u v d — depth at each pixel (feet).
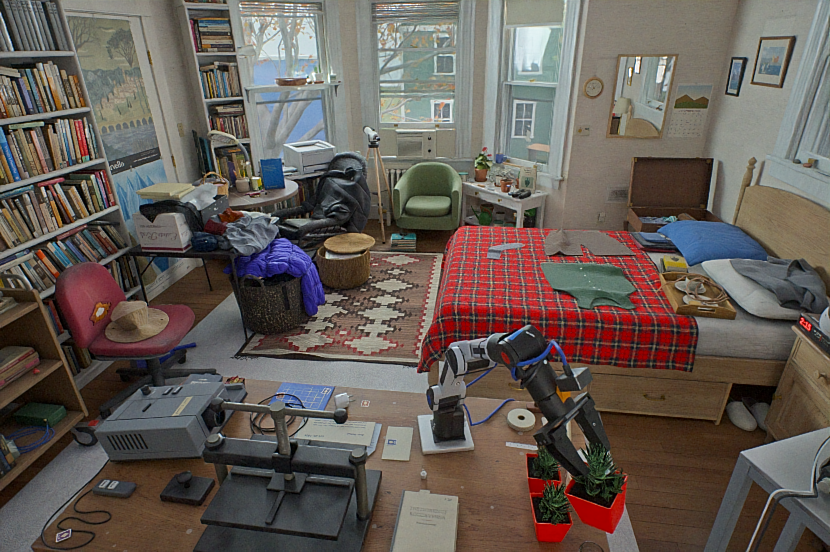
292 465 3.393
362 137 17.428
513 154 16.097
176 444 4.040
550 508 3.492
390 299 12.559
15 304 6.900
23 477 7.482
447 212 15.428
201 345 10.739
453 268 9.722
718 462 7.560
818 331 6.603
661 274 8.971
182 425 3.962
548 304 8.299
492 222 16.653
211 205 10.931
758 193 10.274
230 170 13.525
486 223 16.315
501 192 15.133
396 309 12.069
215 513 3.321
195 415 4.069
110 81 10.974
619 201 14.451
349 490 3.479
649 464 7.543
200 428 4.102
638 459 7.637
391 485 4.039
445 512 3.695
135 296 10.977
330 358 10.196
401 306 12.207
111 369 10.003
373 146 15.635
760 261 8.647
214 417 4.140
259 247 10.392
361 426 4.631
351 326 11.359
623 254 10.190
